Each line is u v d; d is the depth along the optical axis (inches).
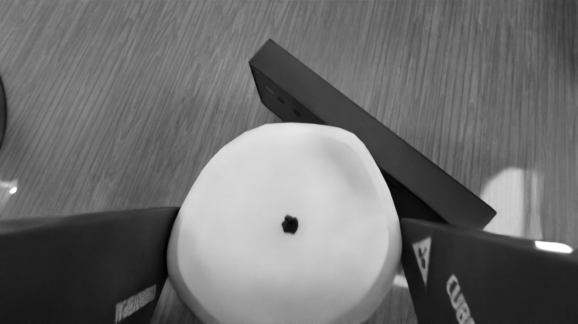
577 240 8.46
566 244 8.45
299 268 3.95
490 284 2.37
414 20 10.82
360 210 4.22
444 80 10.08
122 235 2.84
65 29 11.41
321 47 10.67
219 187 4.21
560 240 8.49
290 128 4.37
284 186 4.25
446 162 9.28
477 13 10.79
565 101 9.68
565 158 9.15
